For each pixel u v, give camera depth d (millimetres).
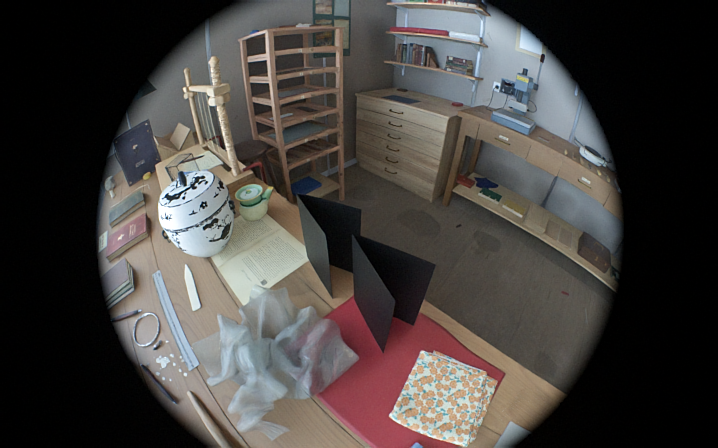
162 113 1104
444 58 1958
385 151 2315
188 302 450
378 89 2434
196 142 1161
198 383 326
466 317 1398
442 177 2171
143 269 502
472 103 2047
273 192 758
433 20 1756
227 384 336
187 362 350
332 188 2108
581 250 1479
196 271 515
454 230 1989
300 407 324
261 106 1622
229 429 275
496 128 1499
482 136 1638
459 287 1567
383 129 2189
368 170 2667
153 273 496
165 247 567
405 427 302
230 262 541
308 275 525
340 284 510
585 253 1456
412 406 320
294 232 623
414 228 1997
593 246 1433
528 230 1729
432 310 465
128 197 729
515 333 1286
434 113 1735
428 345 409
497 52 1566
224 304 457
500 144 1565
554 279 1580
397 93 2237
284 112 1666
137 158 817
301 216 463
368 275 344
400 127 2046
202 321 422
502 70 1642
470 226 2031
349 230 450
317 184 2106
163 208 416
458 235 1944
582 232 1726
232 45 1190
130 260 519
